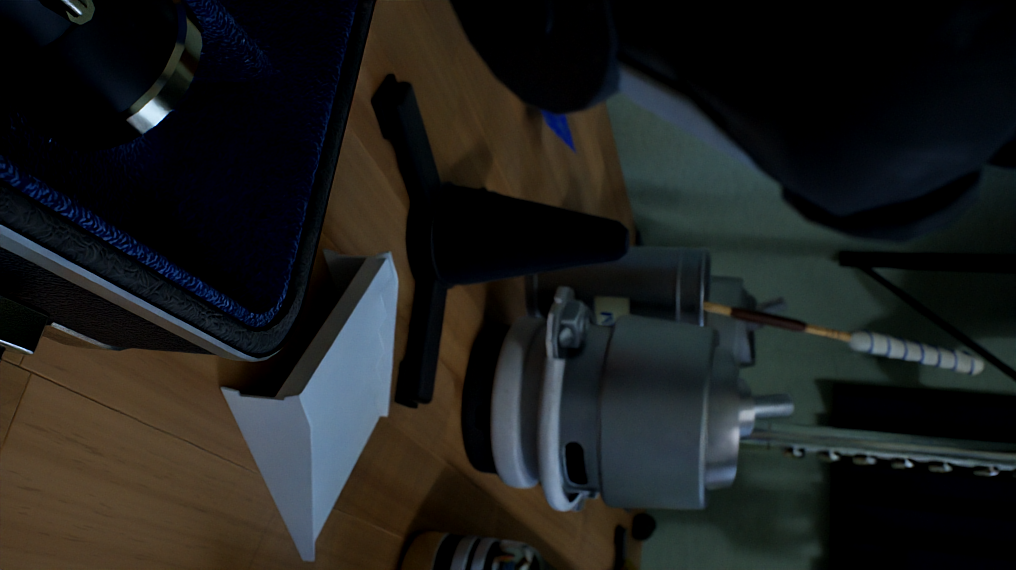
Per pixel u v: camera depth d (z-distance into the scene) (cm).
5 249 12.4
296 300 18.3
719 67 5.3
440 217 36.2
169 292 14.5
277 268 18.2
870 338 56.0
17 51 12.7
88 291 13.9
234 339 16.3
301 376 24.8
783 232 95.4
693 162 85.5
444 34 39.4
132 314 15.0
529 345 43.9
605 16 5.8
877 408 118.2
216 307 16.0
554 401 41.0
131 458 21.2
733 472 41.4
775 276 105.6
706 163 85.3
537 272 36.8
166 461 22.4
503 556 36.0
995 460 57.7
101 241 13.1
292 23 20.5
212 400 24.2
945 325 91.3
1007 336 110.8
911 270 98.8
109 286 13.3
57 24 12.7
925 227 5.6
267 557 27.3
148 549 21.9
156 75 14.3
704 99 5.6
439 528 41.8
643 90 6.2
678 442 40.0
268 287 18.0
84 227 12.8
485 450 44.1
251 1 21.1
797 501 118.1
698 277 51.2
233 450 25.3
